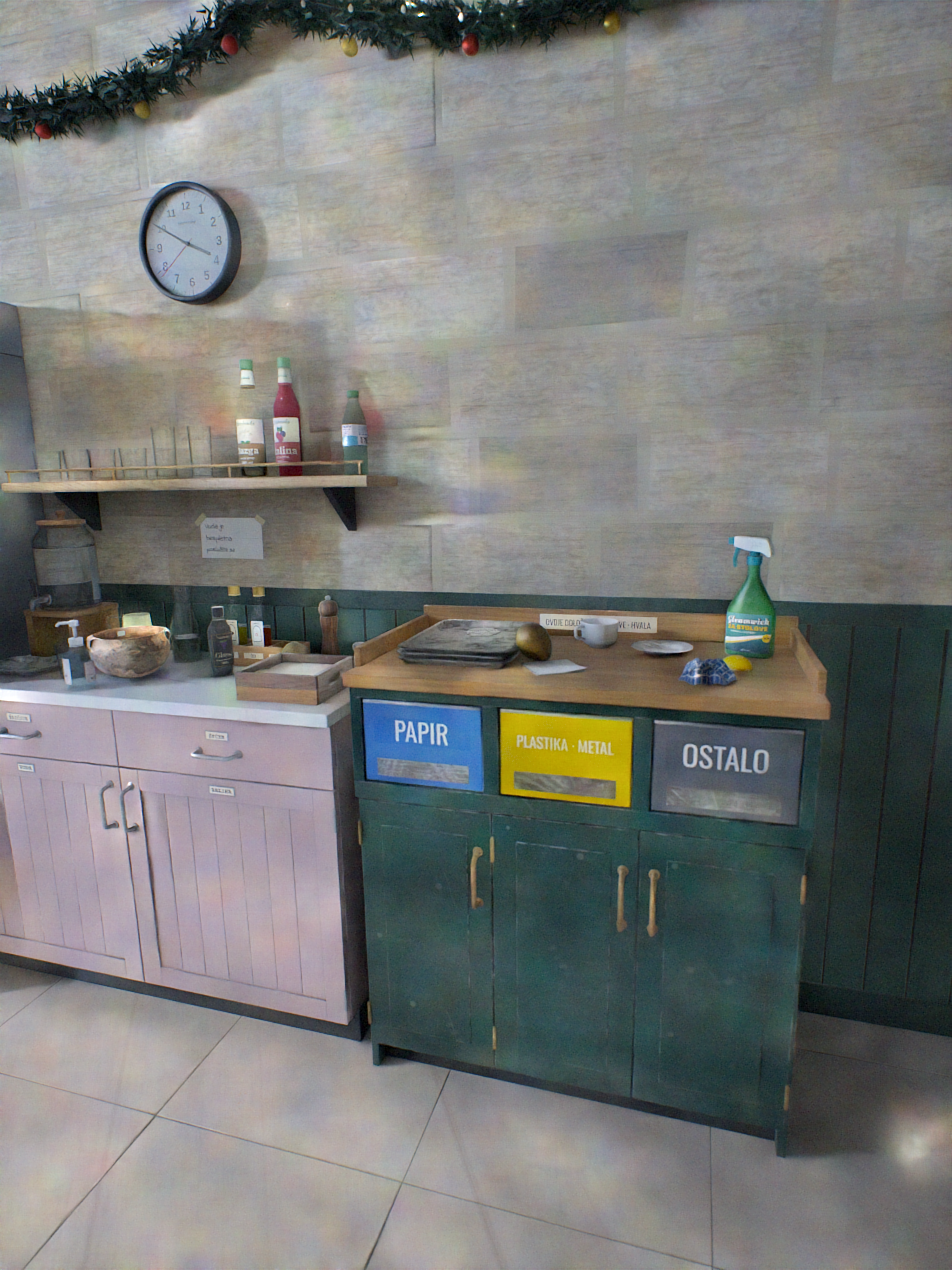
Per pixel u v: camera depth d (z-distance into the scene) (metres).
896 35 1.495
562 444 1.847
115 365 2.173
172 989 2.020
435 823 1.582
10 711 1.899
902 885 1.818
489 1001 1.632
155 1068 1.792
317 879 1.731
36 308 2.210
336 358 1.972
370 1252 1.351
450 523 1.973
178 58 1.827
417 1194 1.461
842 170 1.568
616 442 1.809
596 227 1.727
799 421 1.685
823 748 1.808
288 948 1.797
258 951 1.827
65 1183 1.496
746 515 1.757
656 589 1.850
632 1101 1.644
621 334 1.758
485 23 1.621
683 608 1.830
